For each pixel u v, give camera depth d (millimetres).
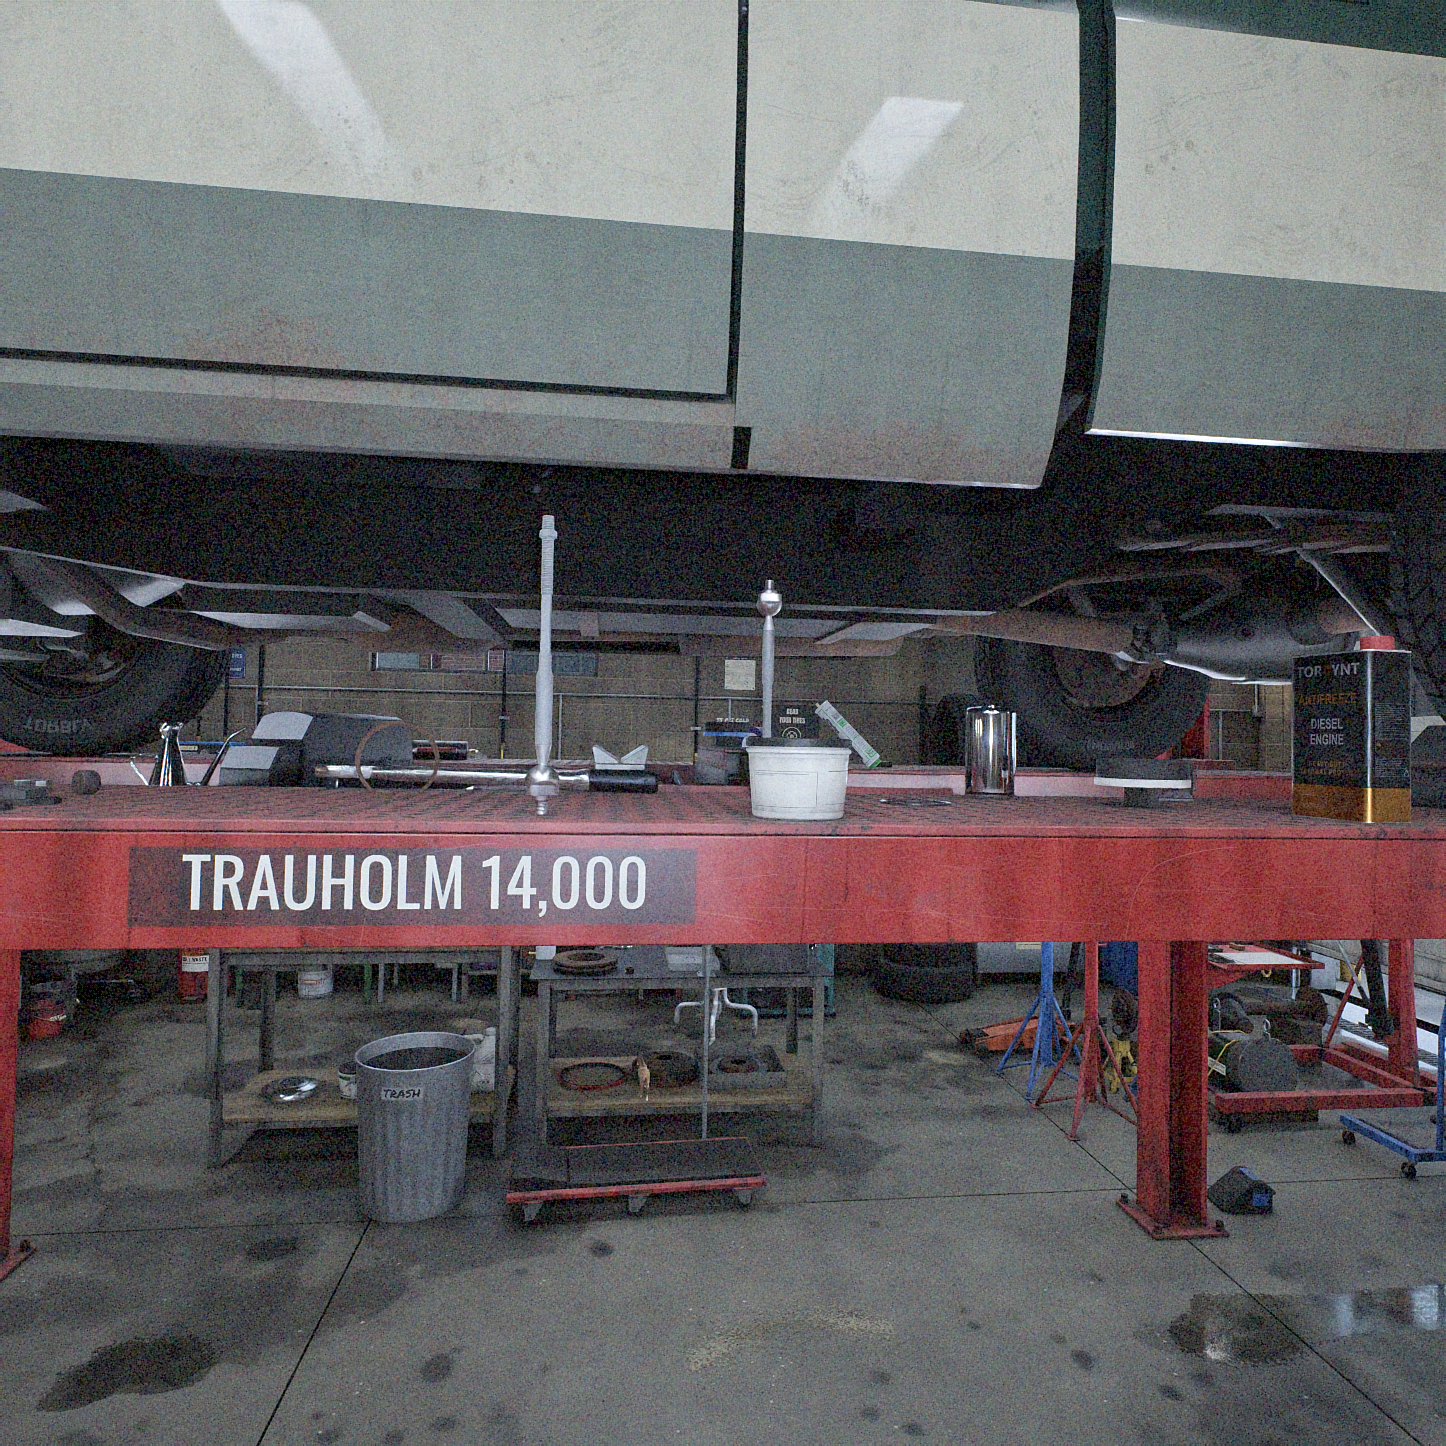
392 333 994
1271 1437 2479
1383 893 957
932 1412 2548
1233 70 1089
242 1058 5186
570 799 1156
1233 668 2089
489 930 848
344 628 1982
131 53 941
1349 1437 2485
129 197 946
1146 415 1110
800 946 4211
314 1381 2623
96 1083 4783
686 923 869
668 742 7169
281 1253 3261
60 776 2380
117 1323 2862
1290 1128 4503
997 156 1052
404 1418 2488
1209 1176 3982
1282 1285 3183
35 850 803
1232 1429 2506
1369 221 1109
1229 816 1081
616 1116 4492
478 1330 2861
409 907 839
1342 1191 3870
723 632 1829
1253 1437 2478
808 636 1871
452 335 1001
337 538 1407
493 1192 3724
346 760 2018
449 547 1427
